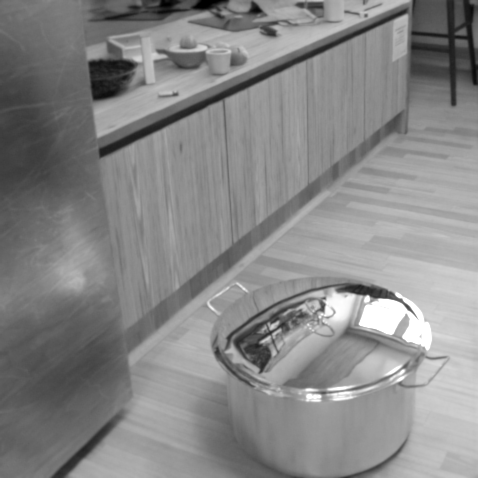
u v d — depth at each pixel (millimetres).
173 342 1701
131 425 1438
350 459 1277
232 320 1375
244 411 1295
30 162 1092
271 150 2008
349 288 1475
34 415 1183
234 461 1352
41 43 1072
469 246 2141
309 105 2178
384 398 1259
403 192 2501
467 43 4050
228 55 1758
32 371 1165
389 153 2847
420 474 1323
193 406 1494
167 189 1598
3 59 1010
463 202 2426
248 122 1869
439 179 2607
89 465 1335
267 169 2006
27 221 1106
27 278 1124
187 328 1754
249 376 1233
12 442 1143
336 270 2013
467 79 3876
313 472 1279
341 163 2602
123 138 1488
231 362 1265
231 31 2265
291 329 1329
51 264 1170
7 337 1102
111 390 1373
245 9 2593
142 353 1656
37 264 1140
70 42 1129
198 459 1356
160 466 1337
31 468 1193
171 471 1326
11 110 1040
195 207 1712
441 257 2080
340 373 1227
